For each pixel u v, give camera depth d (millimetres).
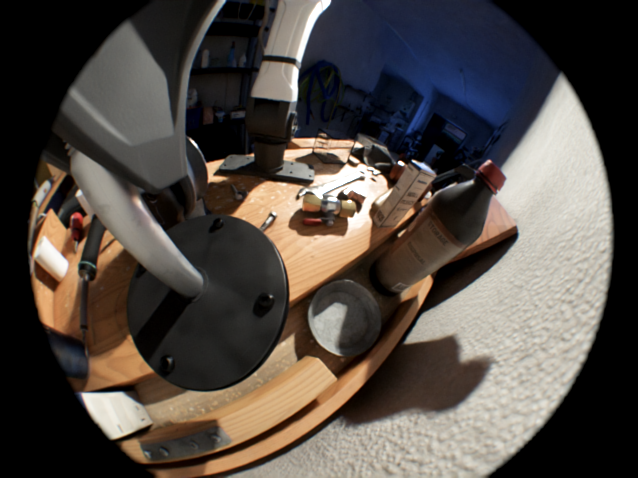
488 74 707
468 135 3227
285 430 76
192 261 52
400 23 789
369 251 291
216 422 55
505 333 59
